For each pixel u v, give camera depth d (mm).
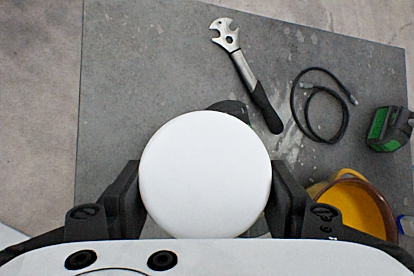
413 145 1979
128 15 514
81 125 468
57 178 1113
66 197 1120
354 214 667
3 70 1076
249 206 127
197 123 139
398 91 791
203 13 573
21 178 1068
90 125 473
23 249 88
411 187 778
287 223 113
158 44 531
